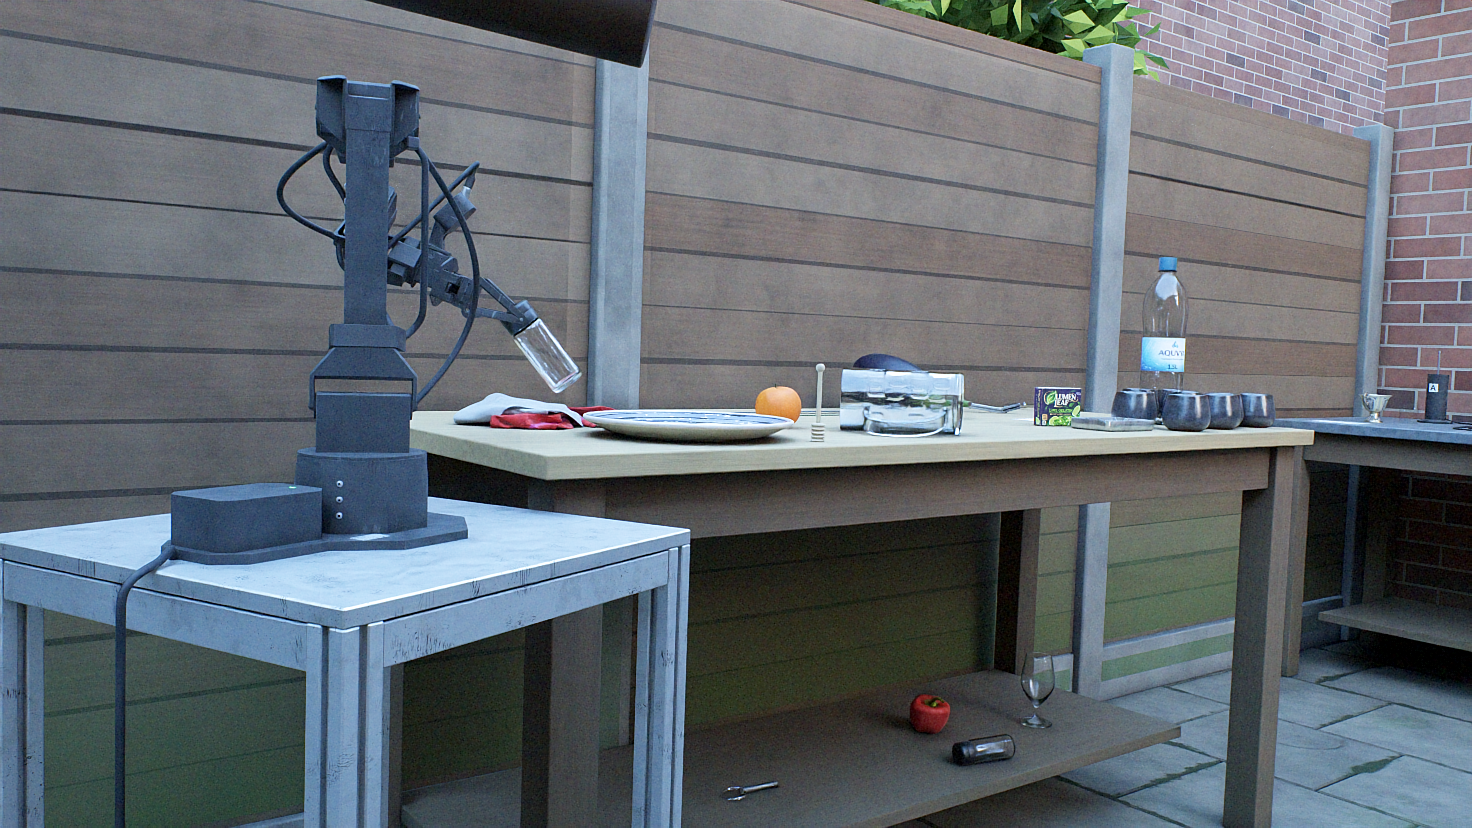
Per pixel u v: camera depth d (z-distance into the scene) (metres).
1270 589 2.381
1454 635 3.488
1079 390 2.232
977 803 2.545
